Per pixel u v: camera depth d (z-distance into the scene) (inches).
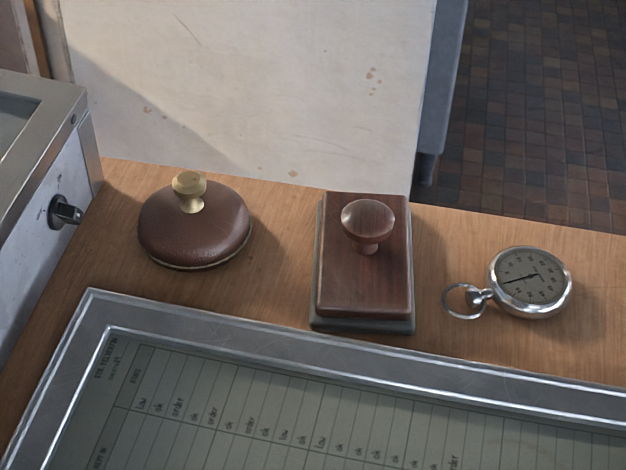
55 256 19.83
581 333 18.77
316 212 21.41
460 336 18.70
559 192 79.61
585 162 82.84
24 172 17.66
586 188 80.10
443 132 74.17
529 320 19.03
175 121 70.14
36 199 18.31
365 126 66.41
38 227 18.64
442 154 83.17
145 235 19.72
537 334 18.75
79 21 64.33
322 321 18.57
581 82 92.68
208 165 73.14
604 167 82.37
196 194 19.24
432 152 76.06
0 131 18.96
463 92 90.60
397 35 59.62
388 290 18.60
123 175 22.29
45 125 18.76
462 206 77.98
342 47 61.37
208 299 19.35
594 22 102.18
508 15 102.45
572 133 86.07
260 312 19.11
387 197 20.70
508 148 84.06
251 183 22.13
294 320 18.96
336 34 60.64
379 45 60.57
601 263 20.31
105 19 63.72
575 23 101.78
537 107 89.07
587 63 95.48
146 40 64.48
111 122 71.70
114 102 69.93
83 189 20.94
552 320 19.04
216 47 63.68
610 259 20.41
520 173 81.42
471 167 81.88
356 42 60.79
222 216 19.82
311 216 21.30
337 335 18.68
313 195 21.84
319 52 62.12
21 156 17.98
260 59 63.69
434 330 18.81
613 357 18.29
